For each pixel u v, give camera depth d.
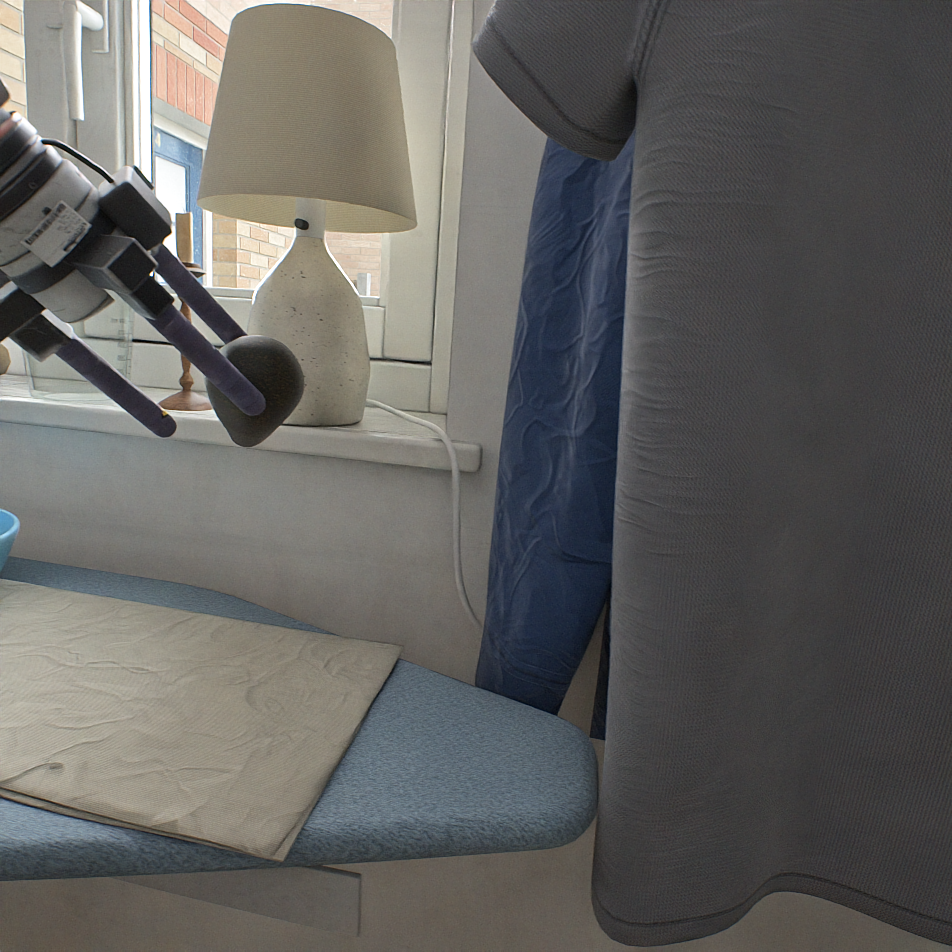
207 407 0.654
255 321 0.589
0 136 0.304
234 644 0.502
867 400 0.320
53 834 0.310
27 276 0.339
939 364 0.310
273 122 0.506
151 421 0.443
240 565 0.654
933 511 0.323
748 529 0.306
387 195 0.547
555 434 0.460
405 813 0.344
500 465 0.512
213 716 0.410
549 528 0.456
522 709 0.448
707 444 0.296
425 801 0.354
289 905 0.348
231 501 0.641
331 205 0.691
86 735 0.379
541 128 0.328
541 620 0.462
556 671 0.470
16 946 0.839
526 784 0.373
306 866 0.341
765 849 0.371
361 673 0.472
